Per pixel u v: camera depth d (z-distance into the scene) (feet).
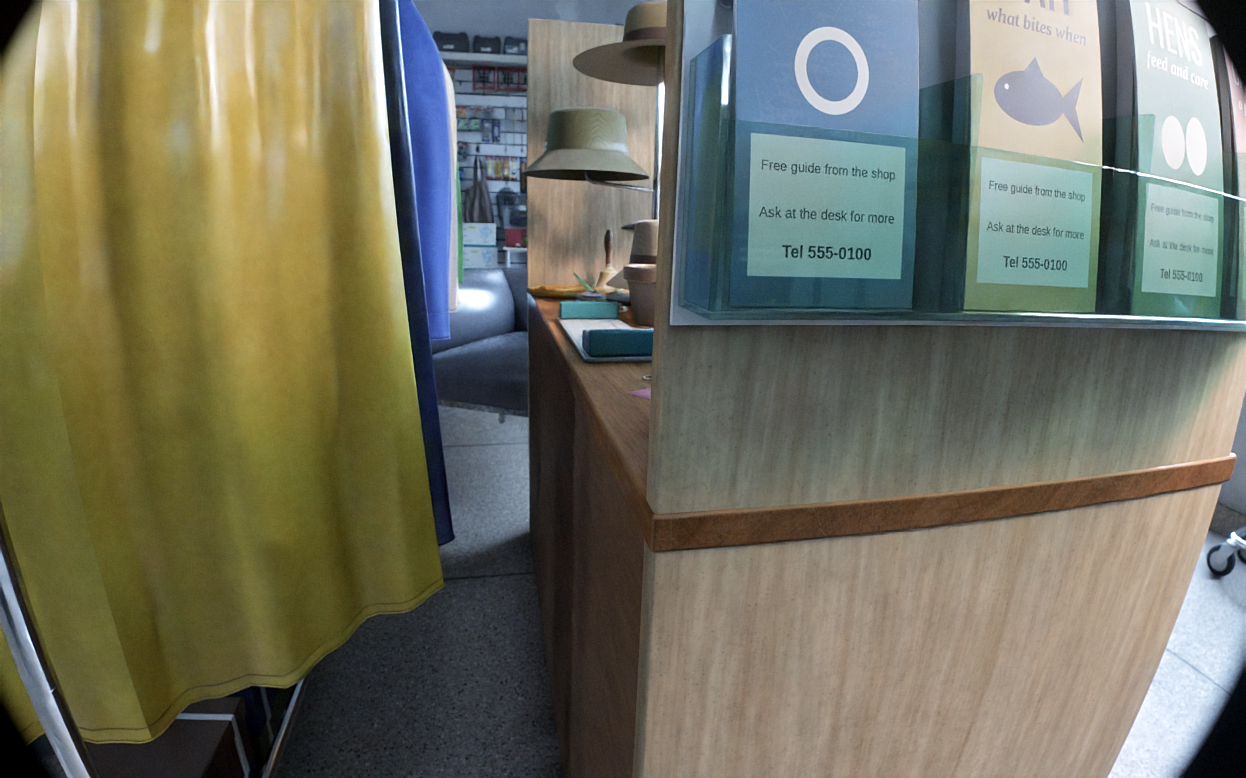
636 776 1.315
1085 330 1.224
